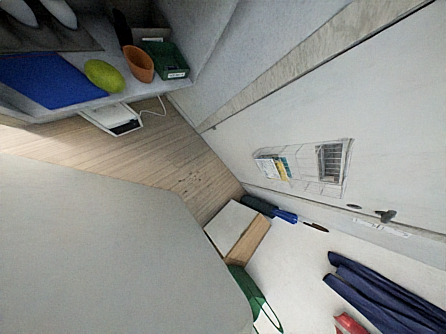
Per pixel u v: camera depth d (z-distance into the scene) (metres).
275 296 0.694
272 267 0.821
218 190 1.155
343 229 0.784
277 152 0.552
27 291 0.119
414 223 0.423
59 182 0.363
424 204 0.350
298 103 0.331
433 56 0.174
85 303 0.126
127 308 0.135
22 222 0.189
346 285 0.556
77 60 0.249
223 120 0.597
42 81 0.221
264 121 0.451
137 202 0.435
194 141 0.911
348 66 0.227
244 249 0.845
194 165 0.943
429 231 0.410
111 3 0.227
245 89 0.380
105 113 0.443
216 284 0.212
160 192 0.702
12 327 0.097
